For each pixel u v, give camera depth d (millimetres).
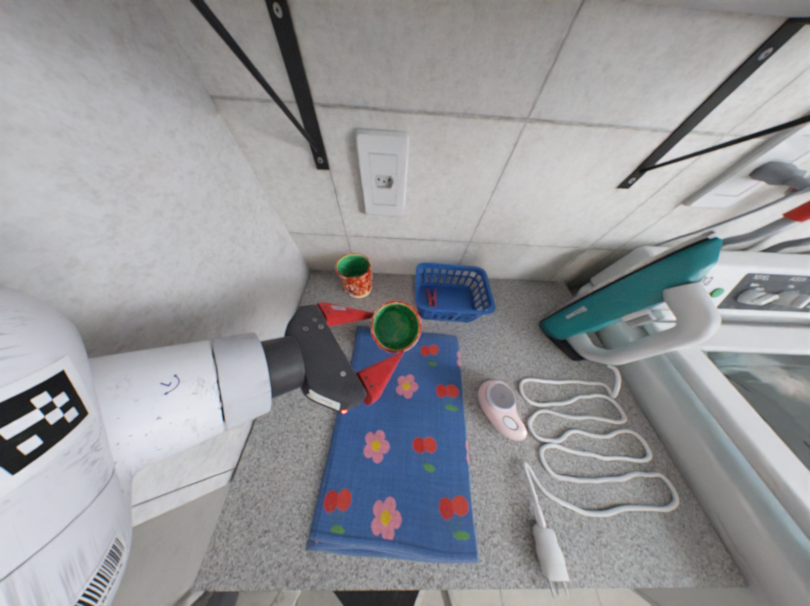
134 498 171
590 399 356
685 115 230
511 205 335
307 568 231
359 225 378
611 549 252
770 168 258
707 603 274
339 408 174
